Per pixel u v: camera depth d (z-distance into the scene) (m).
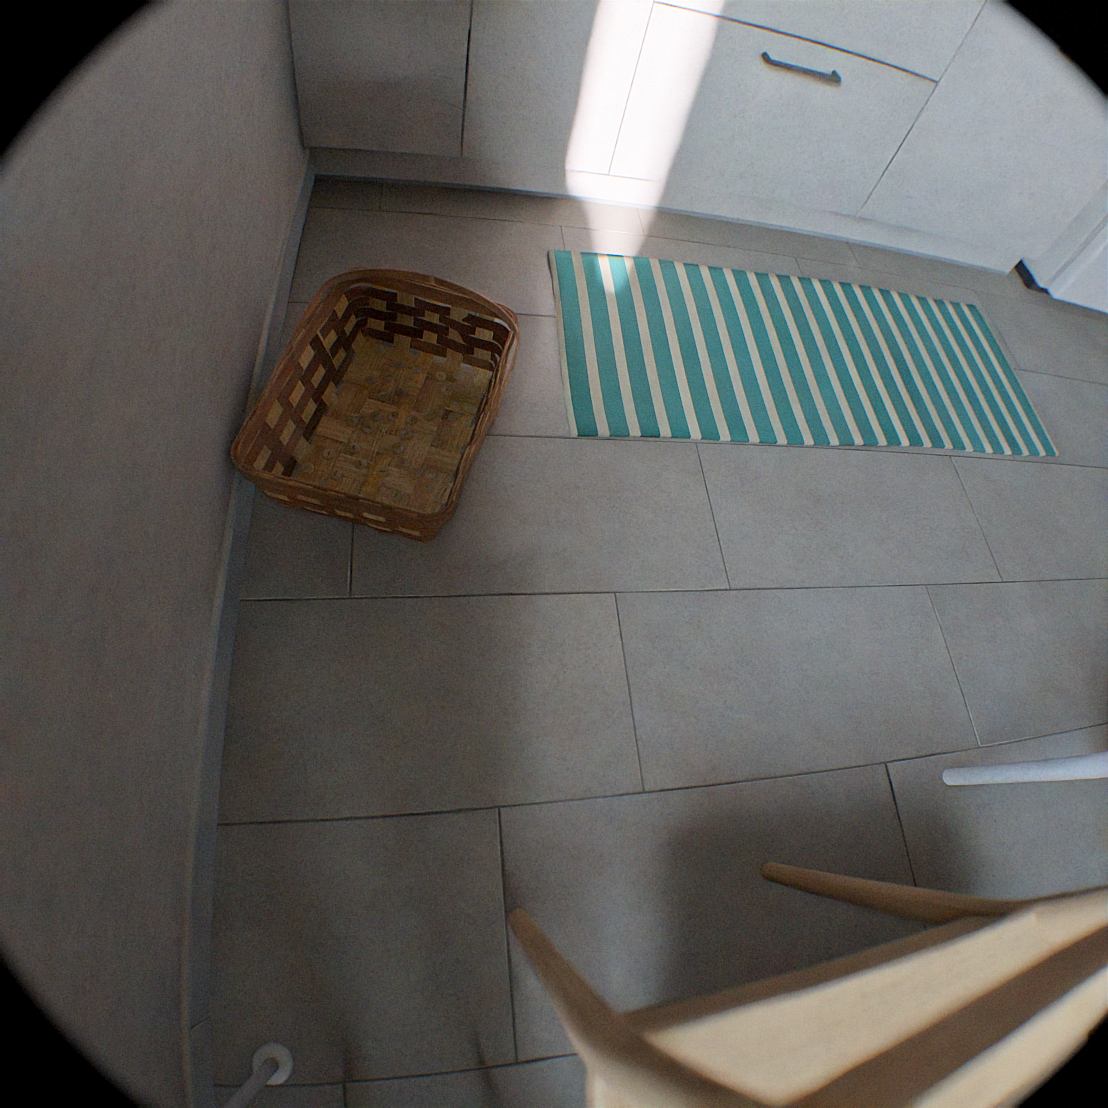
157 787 0.569
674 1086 0.217
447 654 0.860
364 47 1.000
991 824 0.903
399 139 1.171
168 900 0.567
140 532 0.554
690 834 0.814
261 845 0.706
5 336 0.341
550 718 0.848
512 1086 0.642
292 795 0.739
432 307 1.026
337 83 1.051
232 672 0.789
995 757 0.959
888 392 1.301
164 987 0.528
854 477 1.172
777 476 1.132
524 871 0.754
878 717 0.949
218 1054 0.594
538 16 0.991
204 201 0.675
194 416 0.687
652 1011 0.385
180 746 0.633
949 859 0.865
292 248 1.102
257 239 0.906
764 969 0.752
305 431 0.949
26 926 0.331
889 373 1.333
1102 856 0.913
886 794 0.894
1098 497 1.323
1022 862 0.884
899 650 1.014
